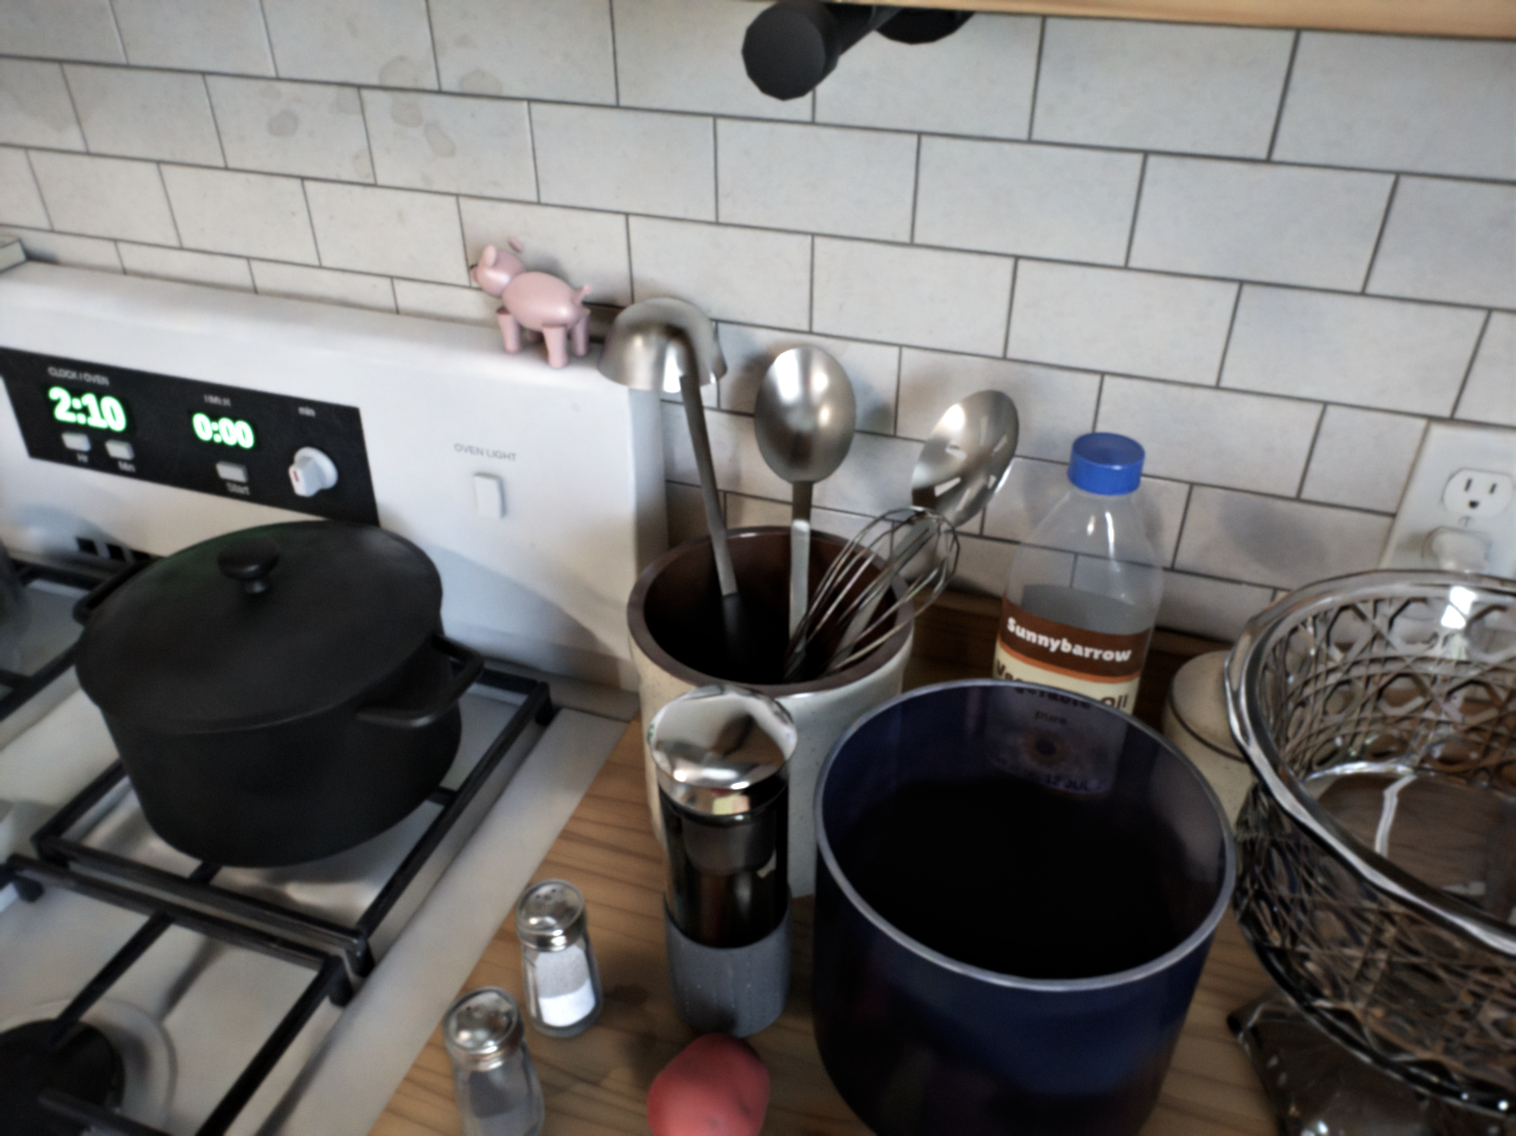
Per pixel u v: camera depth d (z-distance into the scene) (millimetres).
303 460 868
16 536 1086
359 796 744
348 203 840
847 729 606
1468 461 675
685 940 614
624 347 741
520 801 832
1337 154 618
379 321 844
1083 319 710
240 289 916
